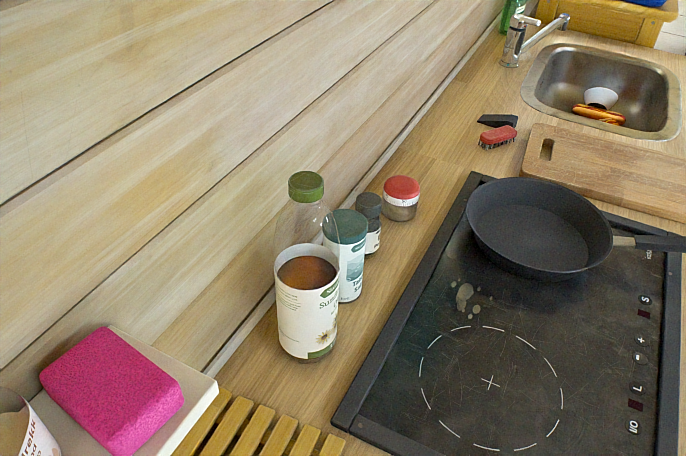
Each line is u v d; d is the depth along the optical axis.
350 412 0.616
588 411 0.634
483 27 1.501
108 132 0.384
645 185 0.973
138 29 0.377
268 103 0.576
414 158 1.047
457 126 1.149
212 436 0.581
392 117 0.997
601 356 0.697
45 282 0.376
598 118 1.463
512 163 1.047
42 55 0.315
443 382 0.660
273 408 0.630
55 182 0.356
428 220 0.904
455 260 0.827
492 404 0.639
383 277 0.800
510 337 0.717
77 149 0.364
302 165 0.707
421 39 1.002
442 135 1.118
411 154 1.058
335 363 0.681
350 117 0.806
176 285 0.530
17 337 0.368
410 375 0.667
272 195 0.656
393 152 1.056
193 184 0.501
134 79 0.390
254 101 0.550
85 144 0.369
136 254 0.464
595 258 0.807
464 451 0.592
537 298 0.772
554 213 0.917
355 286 0.743
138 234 0.452
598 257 0.797
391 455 0.590
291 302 0.594
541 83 1.407
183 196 0.493
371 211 0.764
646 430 0.616
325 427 0.614
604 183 0.973
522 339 0.714
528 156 1.032
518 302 0.765
